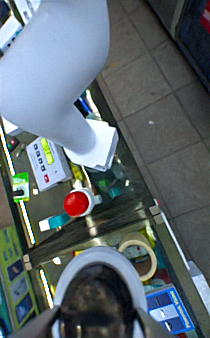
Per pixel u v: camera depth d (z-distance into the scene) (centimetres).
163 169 122.4
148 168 125.7
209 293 30.3
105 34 12.9
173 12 110.5
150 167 125.3
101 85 145.1
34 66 11.6
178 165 119.7
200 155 116.2
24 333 8.0
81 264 14.5
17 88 11.9
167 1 111.4
